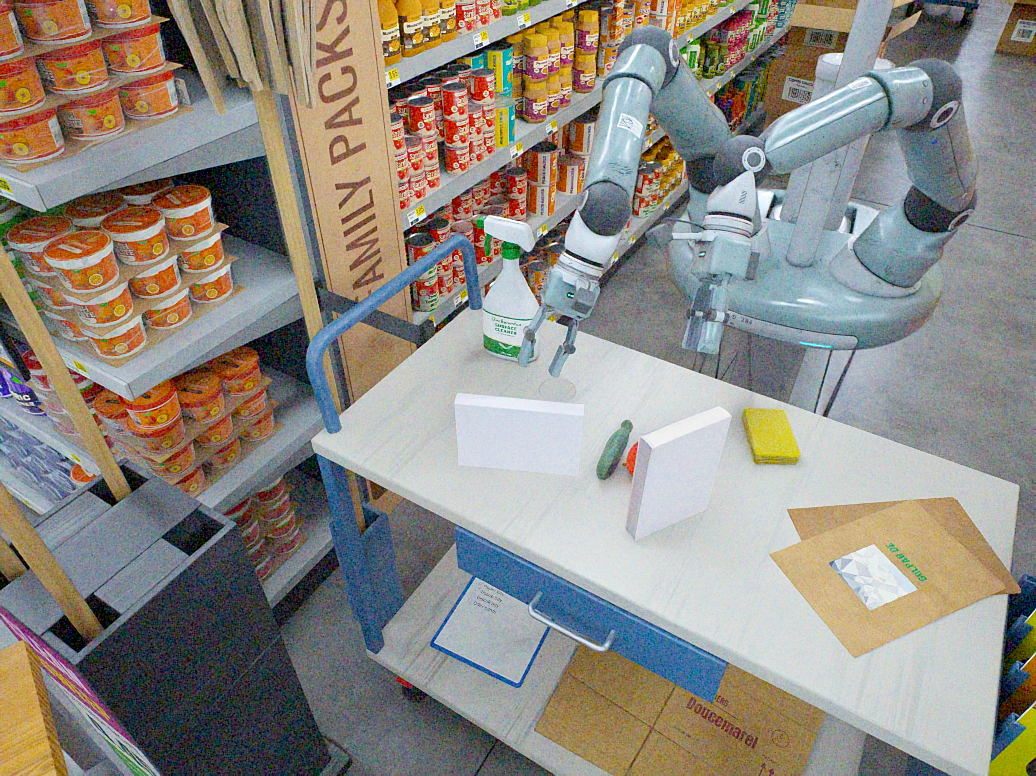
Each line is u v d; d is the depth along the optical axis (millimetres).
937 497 1081
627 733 1449
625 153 972
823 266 1397
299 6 825
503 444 1087
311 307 1118
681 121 1178
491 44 2074
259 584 1134
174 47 1332
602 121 998
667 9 2757
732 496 1081
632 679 1535
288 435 1631
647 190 3172
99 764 903
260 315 1401
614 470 1104
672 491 983
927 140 1008
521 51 2132
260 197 1450
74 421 992
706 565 986
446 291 2089
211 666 1101
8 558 968
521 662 1574
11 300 860
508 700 1515
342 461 1152
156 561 989
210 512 1055
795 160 911
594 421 1204
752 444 1143
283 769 1405
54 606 934
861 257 1320
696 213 1394
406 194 1751
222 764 1219
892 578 969
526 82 2157
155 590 953
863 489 1092
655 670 1003
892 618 924
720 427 942
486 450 1100
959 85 941
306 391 1747
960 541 1018
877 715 830
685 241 1473
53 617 922
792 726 1461
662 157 3215
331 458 1166
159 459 1384
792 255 1395
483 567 1096
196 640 1050
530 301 1246
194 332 1306
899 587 958
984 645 898
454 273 2107
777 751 1423
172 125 1133
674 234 916
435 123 1885
